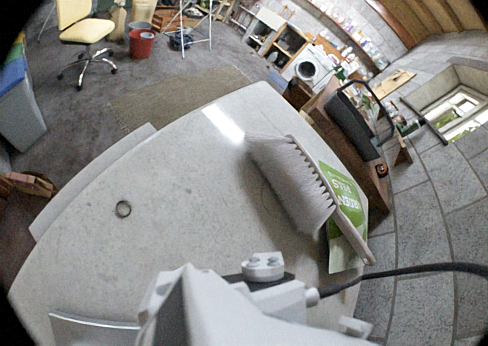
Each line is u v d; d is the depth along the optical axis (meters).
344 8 1.651
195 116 0.257
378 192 0.583
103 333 0.064
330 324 0.227
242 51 2.383
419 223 0.433
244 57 2.297
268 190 0.280
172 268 0.154
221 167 0.247
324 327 0.218
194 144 0.236
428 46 0.998
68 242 0.091
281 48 2.455
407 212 0.519
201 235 0.190
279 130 0.372
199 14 1.767
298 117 0.458
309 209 0.250
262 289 0.057
